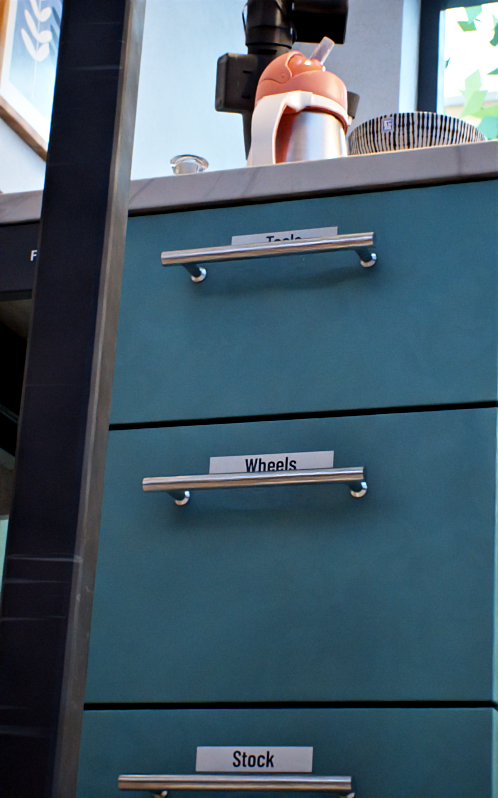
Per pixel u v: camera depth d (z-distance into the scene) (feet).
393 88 14.567
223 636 4.237
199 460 4.406
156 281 4.610
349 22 14.905
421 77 15.053
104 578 4.387
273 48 6.016
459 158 4.417
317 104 4.952
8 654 2.918
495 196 4.375
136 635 4.311
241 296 4.515
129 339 4.580
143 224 4.678
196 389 4.471
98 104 3.224
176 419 4.463
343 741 4.062
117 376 4.557
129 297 4.620
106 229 3.147
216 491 4.364
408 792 3.978
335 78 5.022
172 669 4.253
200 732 4.180
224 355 4.477
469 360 4.259
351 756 4.046
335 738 4.071
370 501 4.226
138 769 4.200
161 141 12.186
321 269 4.466
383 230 4.444
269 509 4.303
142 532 4.393
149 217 4.679
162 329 4.558
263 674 4.175
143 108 11.945
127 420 4.507
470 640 4.042
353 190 4.510
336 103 4.995
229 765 4.130
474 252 4.345
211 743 4.162
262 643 4.200
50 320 3.100
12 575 2.961
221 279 4.549
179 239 4.628
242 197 4.585
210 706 4.241
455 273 4.343
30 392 3.062
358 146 4.678
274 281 4.498
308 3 5.980
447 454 4.201
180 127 12.508
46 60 10.607
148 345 4.557
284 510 4.290
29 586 2.950
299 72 4.999
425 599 4.106
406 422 4.260
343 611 4.161
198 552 4.327
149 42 12.107
